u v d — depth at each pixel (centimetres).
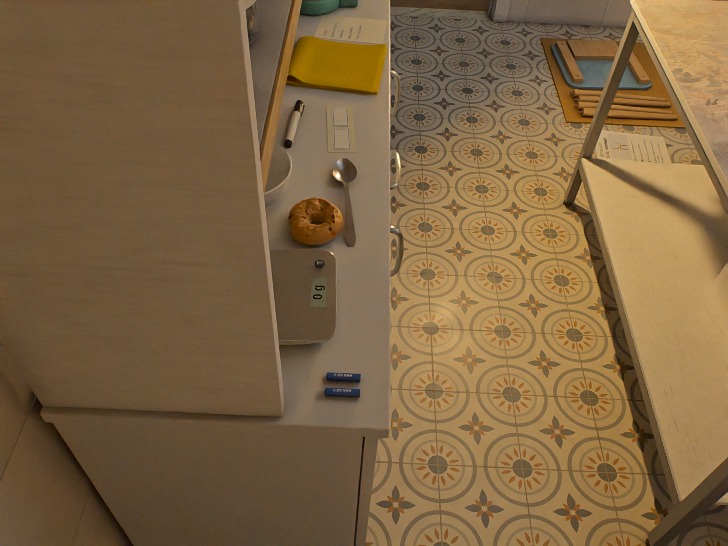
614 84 201.0
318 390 79.8
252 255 55.8
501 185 246.4
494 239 226.6
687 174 218.6
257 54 61.8
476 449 172.9
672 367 165.5
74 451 85.7
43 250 56.1
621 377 190.1
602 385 188.0
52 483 83.3
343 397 79.3
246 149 47.3
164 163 48.5
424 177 247.8
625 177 216.3
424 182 245.8
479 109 279.8
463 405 181.7
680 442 151.3
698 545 158.1
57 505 85.1
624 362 193.7
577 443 175.2
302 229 95.0
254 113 46.5
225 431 80.2
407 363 190.5
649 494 166.4
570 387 187.1
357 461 85.4
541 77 299.2
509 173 251.4
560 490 166.2
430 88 289.4
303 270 89.0
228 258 56.2
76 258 56.8
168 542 111.2
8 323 64.4
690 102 148.4
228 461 86.5
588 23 333.8
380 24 142.3
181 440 82.3
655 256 192.0
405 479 166.5
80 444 84.1
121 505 99.3
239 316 62.4
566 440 175.7
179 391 73.3
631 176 216.8
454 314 203.5
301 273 88.6
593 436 176.8
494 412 180.6
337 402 78.8
